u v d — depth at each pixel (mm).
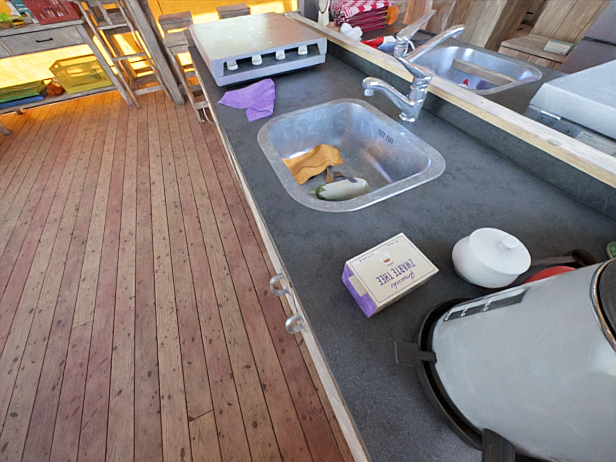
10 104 2539
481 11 2940
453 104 598
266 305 1268
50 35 2230
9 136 2604
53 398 1052
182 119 2626
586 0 1832
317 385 1034
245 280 1366
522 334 166
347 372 290
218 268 1424
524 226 411
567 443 152
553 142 444
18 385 1090
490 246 306
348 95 763
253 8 3243
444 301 316
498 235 317
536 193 457
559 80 528
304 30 898
